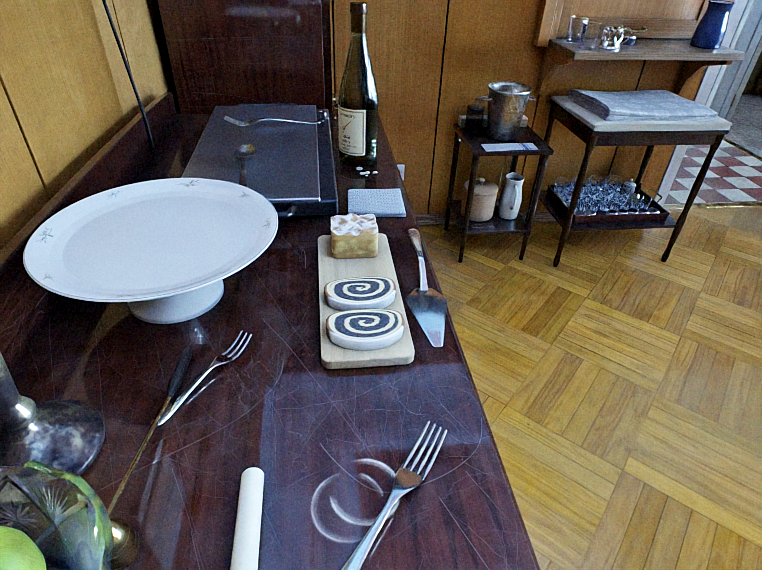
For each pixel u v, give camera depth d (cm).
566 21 210.5
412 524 42.8
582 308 211.5
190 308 63.6
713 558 129.0
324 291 64.3
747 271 238.0
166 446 48.3
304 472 46.5
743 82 378.6
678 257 246.3
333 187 86.1
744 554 130.0
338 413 52.1
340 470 46.8
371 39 209.2
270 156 94.5
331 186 86.4
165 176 97.2
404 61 216.0
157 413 49.1
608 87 233.4
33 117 69.7
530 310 209.4
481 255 242.7
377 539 41.7
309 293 68.5
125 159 90.4
